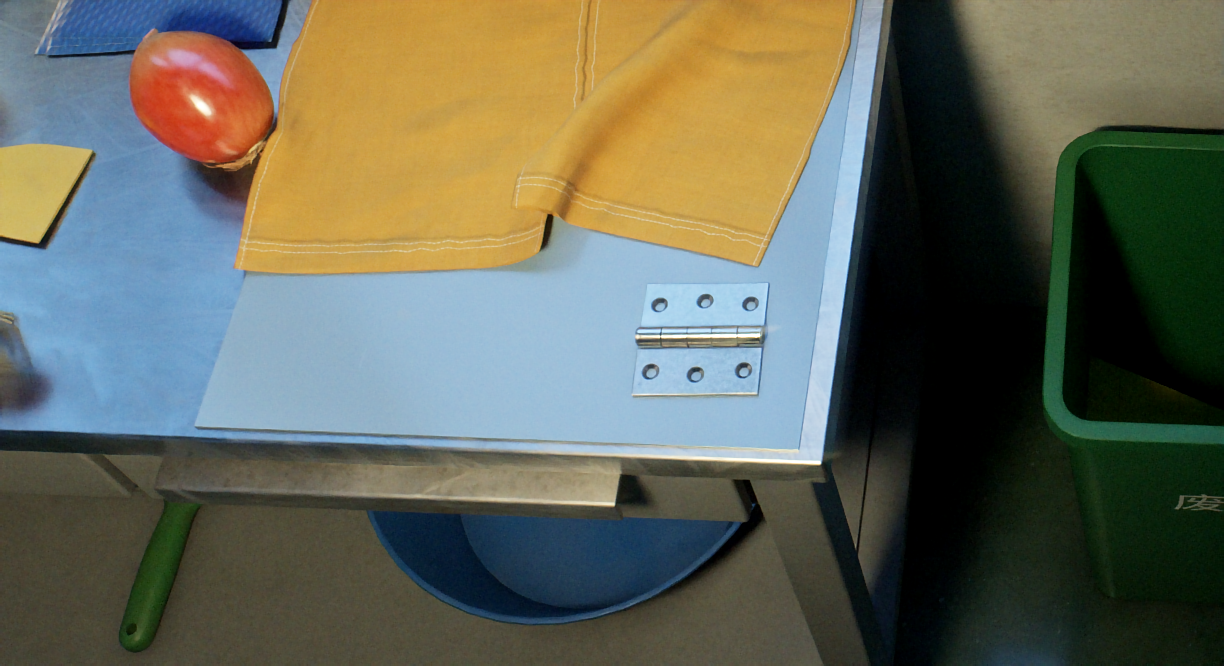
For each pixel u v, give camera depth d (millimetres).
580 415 1106
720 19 1250
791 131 1219
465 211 1180
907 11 1503
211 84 1154
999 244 1821
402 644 1622
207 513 1685
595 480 1132
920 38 1534
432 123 1217
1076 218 1575
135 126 1217
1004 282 1887
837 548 1291
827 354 1135
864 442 1736
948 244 1825
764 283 1155
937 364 1925
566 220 1173
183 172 1198
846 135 1224
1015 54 1549
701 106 1228
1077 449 1492
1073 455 1518
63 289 1149
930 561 1876
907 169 1606
